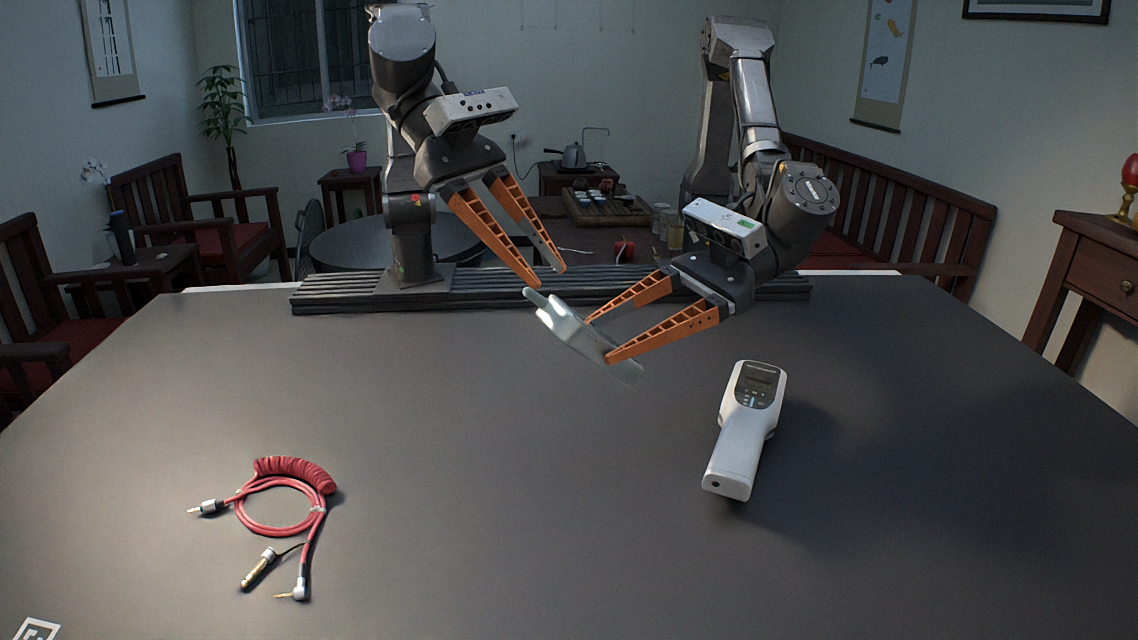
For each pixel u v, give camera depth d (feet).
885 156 7.582
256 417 1.891
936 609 1.148
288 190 10.655
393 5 1.324
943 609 1.144
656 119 10.998
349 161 9.794
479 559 1.380
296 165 10.435
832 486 1.614
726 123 2.485
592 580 1.325
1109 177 3.881
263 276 10.389
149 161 7.749
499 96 1.463
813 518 1.494
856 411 1.984
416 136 1.483
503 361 2.320
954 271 5.710
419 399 2.051
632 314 2.750
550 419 1.960
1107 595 1.059
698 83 10.711
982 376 2.193
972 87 5.591
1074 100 4.147
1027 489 1.503
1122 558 1.159
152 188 7.896
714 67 2.294
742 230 1.424
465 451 1.788
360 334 2.512
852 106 8.254
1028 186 4.963
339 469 1.672
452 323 2.631
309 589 1.242
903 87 6.903
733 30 2.027
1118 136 3.701
